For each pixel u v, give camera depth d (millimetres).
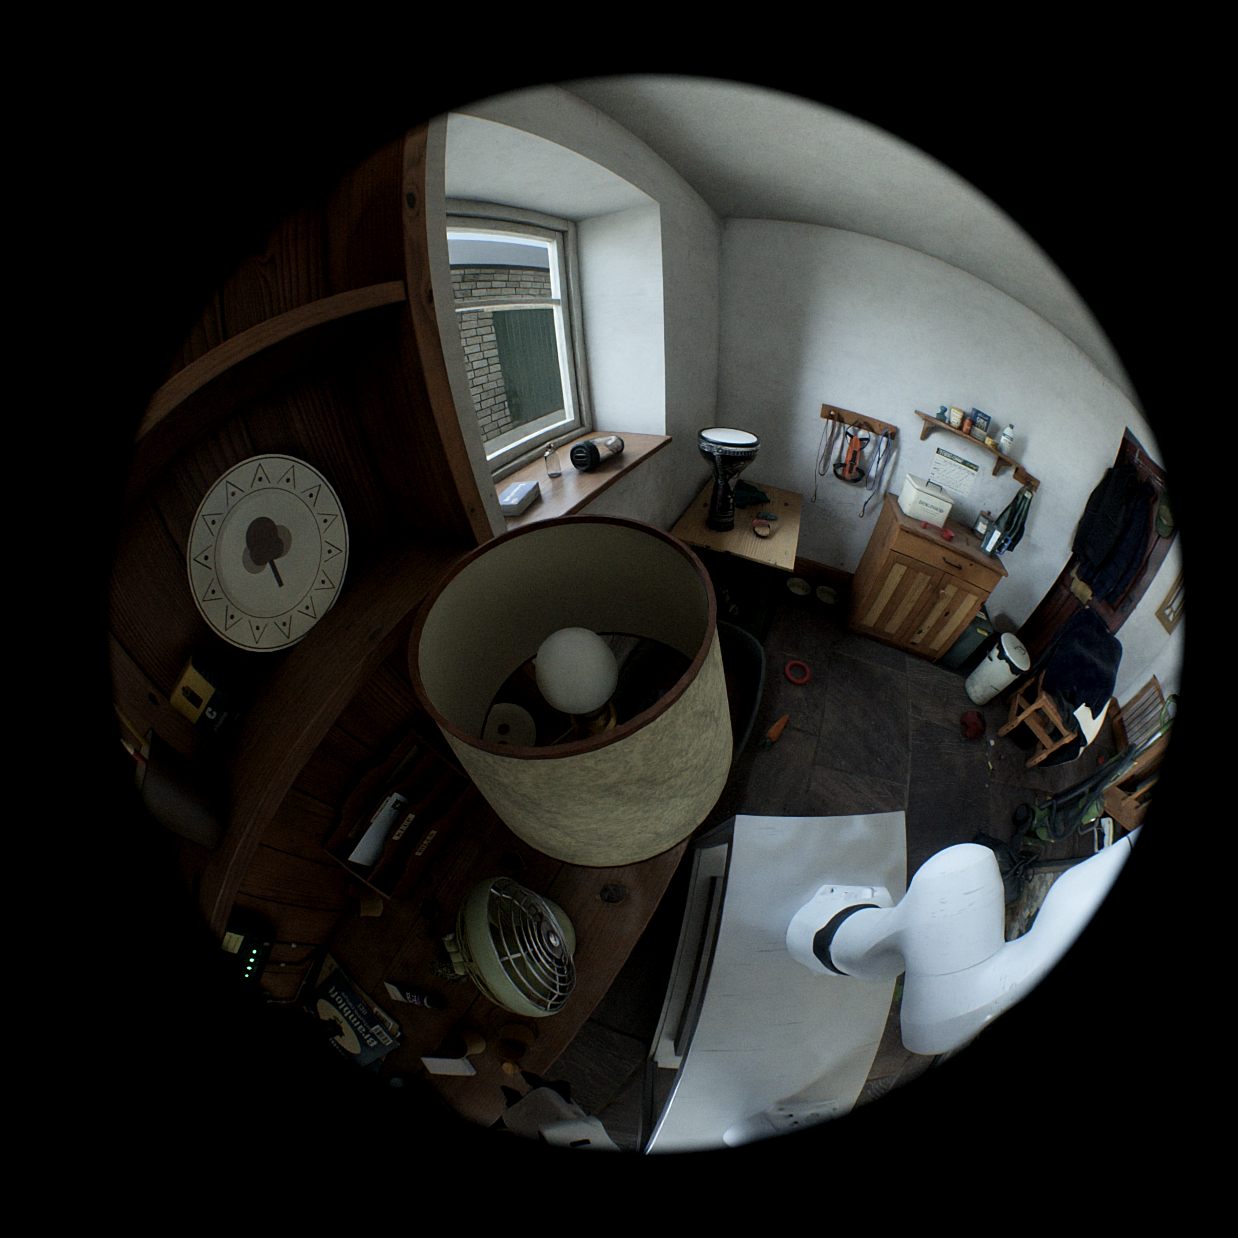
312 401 166
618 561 275
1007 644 1058
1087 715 469
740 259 896
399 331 137
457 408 379
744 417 1557
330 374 168
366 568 286
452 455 221
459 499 249
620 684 1334
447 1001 184
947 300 529
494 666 317
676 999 533
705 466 1715
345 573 255
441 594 193
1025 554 1040
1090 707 458
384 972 185
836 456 1456
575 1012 213
